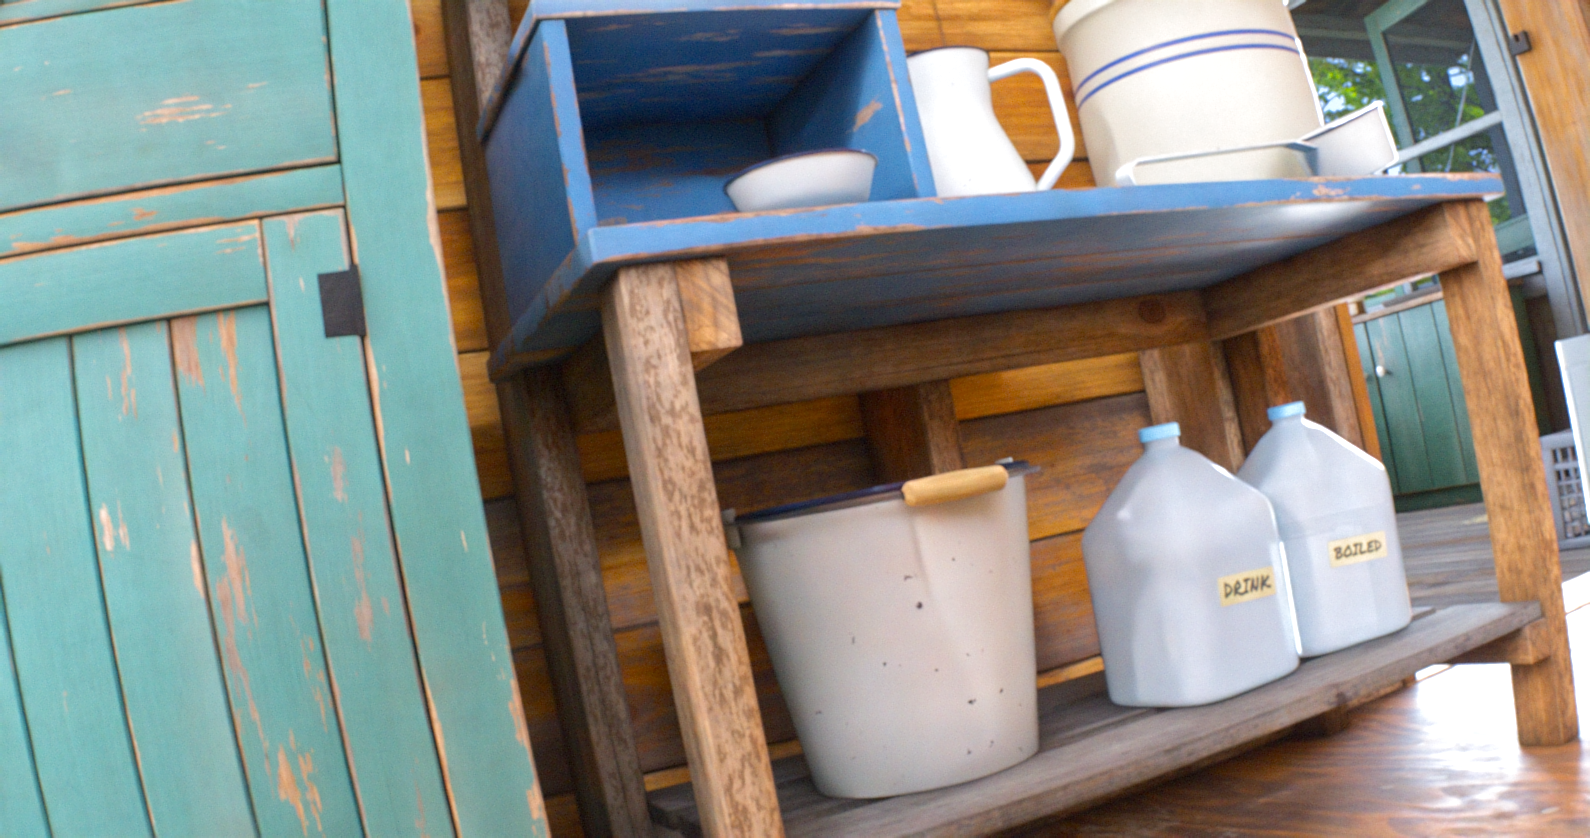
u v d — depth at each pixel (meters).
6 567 0.657
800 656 1.040
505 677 0.757
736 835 0.832
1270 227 1.182
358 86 0.768
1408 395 4.285
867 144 1.172
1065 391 1.674
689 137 1.335
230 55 0.737
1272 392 1.527
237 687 0.702
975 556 1.016
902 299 1.226
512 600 1.376
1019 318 1.446
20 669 0.652
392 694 0.730
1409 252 1.237
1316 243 1.338
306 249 0.744
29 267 0.676
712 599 0.849
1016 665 1.043
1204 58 1.257
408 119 0.778
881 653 1.005
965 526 1.012
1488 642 1.205
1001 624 1.030
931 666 1.004
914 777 1.011
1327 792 1.262
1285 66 1.272
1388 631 1.215
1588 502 1.851
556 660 1.324
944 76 1.265
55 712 0.657
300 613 0.722
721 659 0.845
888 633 1.003
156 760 0.677
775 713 1.469
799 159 0.924
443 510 0.757
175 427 0.707
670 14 1.044
